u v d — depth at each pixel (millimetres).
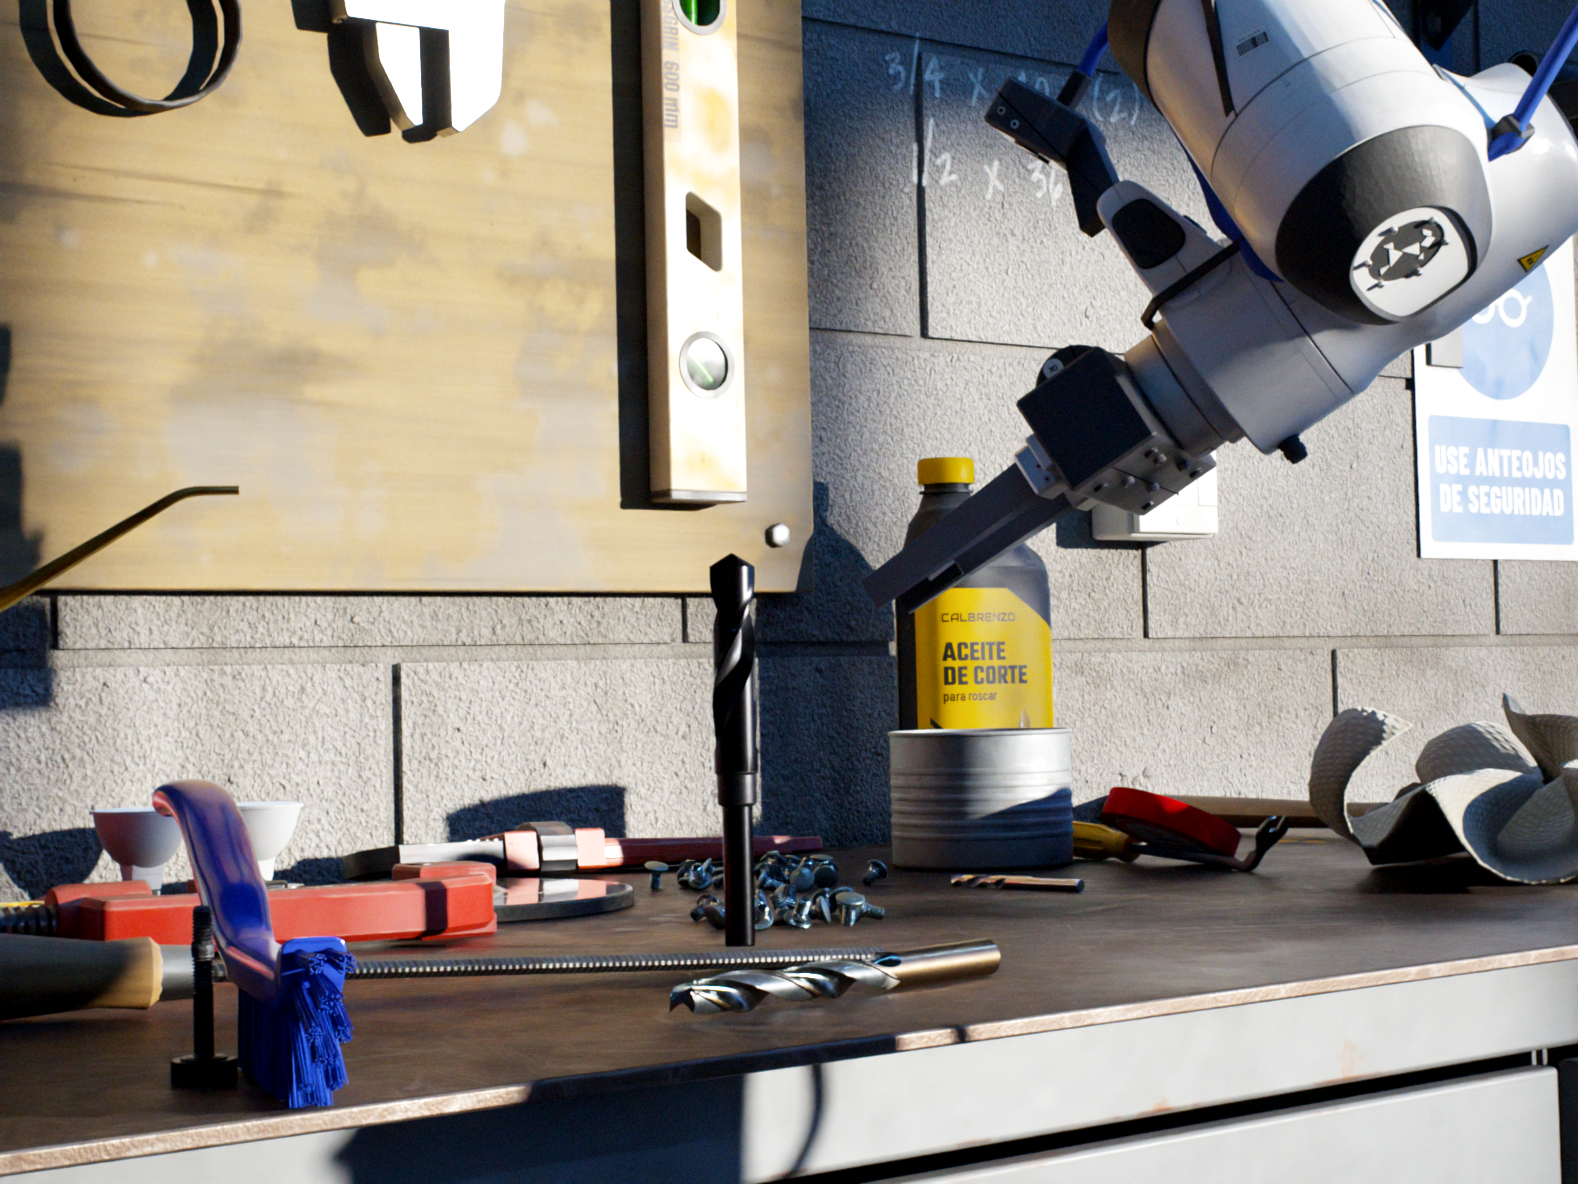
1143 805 1382
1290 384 1093
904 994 863
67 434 1339
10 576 1317
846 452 1684
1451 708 2051
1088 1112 866
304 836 1432
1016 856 1408
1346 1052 947
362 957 895
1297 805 1648
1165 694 1853
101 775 1362
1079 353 1125
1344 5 1018
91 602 1363
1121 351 1842
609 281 1552
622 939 1076
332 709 1447
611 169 1557
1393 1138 954
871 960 872
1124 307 1846
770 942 1049
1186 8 1037
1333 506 1976
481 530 1489
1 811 1328
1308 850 1519
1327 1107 935
